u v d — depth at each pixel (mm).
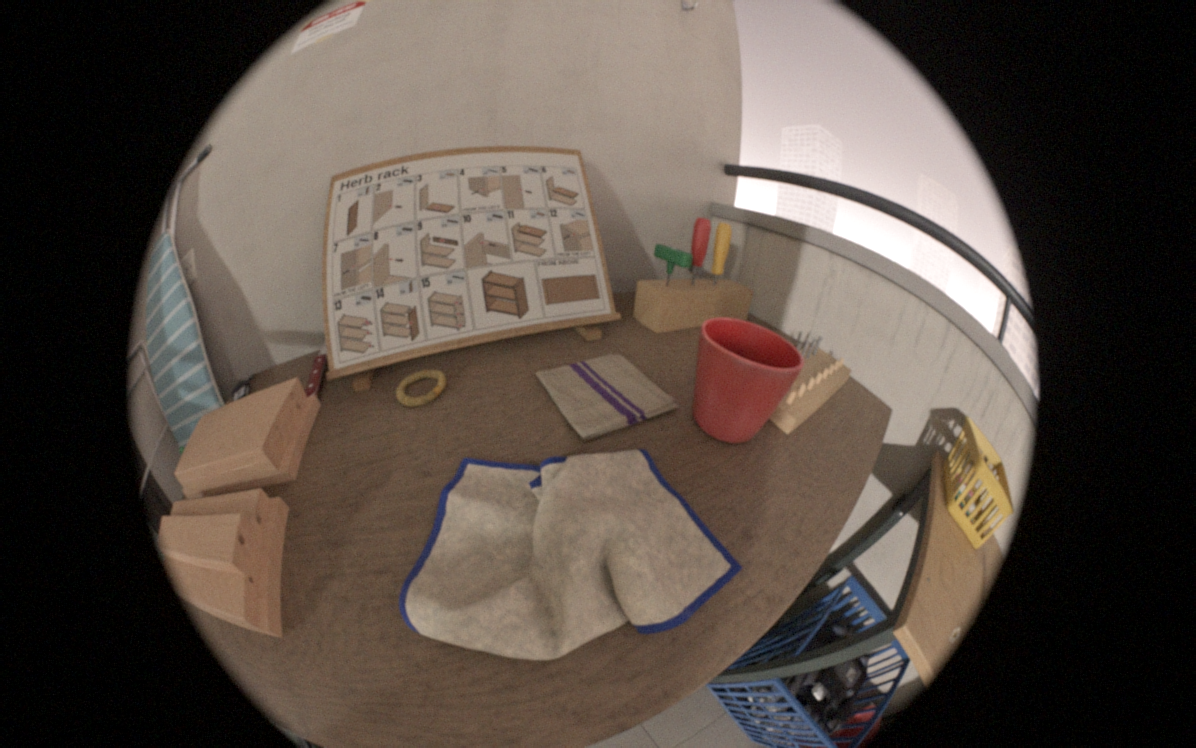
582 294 421
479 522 178
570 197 403
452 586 132
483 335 354
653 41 293
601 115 396
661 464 238
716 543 171
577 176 405
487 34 206
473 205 345
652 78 364
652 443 259
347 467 202
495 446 247
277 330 323
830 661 124
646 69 345
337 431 236
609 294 440
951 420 180
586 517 145
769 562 154
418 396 297
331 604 100
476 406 290
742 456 244
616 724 74
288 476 167
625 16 233
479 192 346
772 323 575
